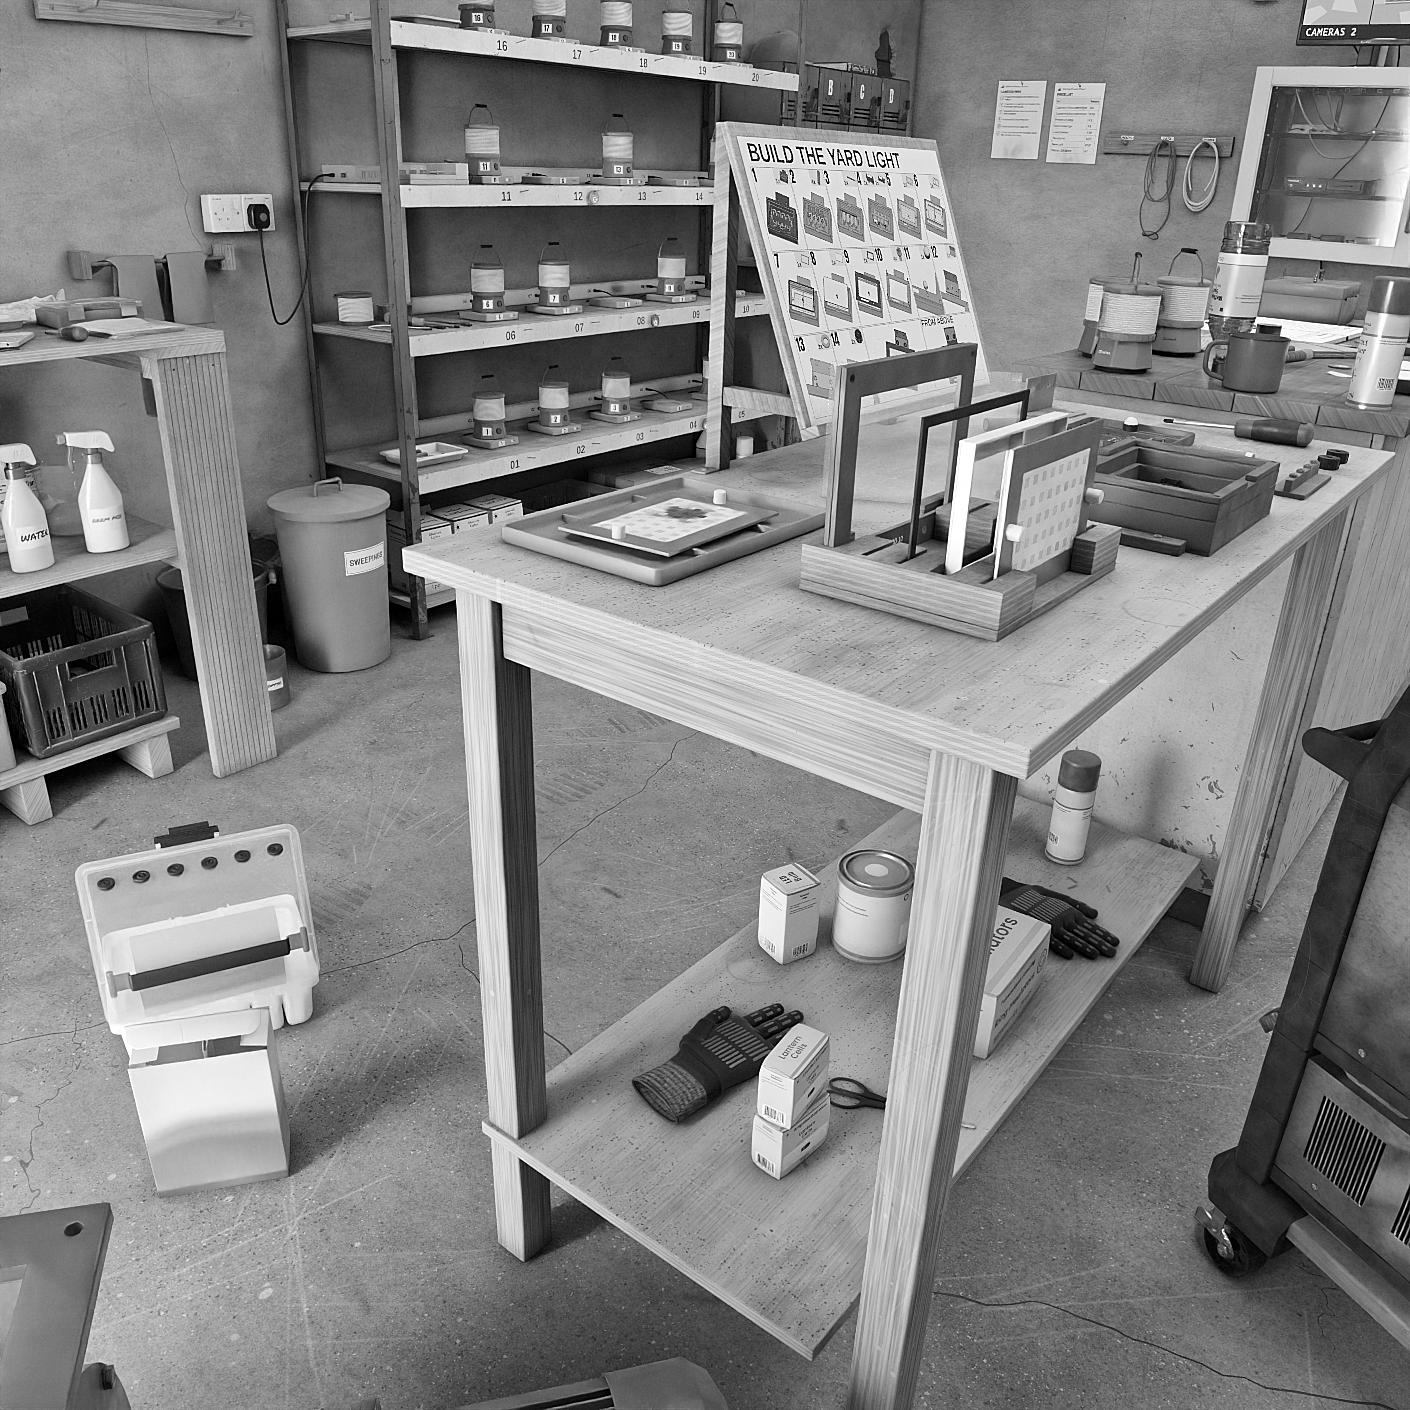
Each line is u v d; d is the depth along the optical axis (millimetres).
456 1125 1595
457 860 2205
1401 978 1154
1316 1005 1245
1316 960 1237
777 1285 1144
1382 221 4110
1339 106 3886
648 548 1011
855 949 1620
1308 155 4190
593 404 3985
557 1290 1360
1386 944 1164
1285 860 2037
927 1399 1246
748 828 2342
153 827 2278
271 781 2462
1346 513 1587
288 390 3115
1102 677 814
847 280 1302
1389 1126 1189
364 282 3202
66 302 2224
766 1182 1264
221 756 2450
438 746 2631
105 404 2745
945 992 855
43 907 2022
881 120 4386
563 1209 1469
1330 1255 1267
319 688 2901
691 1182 1261
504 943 1200
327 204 3047
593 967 1922
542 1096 1322
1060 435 908
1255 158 3921
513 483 3855
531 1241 1389
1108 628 904
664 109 3903
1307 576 1613
